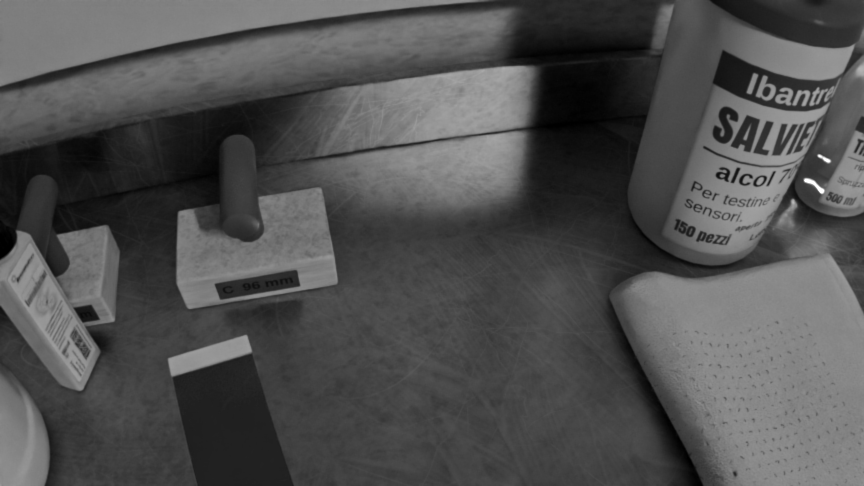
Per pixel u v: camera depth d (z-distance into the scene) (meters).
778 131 0.332
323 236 0.397
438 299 0.405
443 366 0.375
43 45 0.339
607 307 0.404
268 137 0.457
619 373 0.374
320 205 0.414
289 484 0.324
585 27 0.478
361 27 0.436
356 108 0.458
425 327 0.392
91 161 0.427
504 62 0.466
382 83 0.447
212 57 0.422
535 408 0.359
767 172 0.357
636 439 0.347
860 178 0.429
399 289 0.409
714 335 0.372
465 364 0.376
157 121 0.420
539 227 0.445
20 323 0.297
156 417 0.344
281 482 0.325
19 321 0.296
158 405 0.349
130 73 0.411
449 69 0.457
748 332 0.378
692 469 0.334
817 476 0.312
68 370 0.333
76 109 0.417
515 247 0.433
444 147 0.494
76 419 0.338
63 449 0.325
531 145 0.499
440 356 0.379
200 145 0.445
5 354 0.362
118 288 0.401
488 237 0.438
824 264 0.416
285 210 0.410
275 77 0.448
